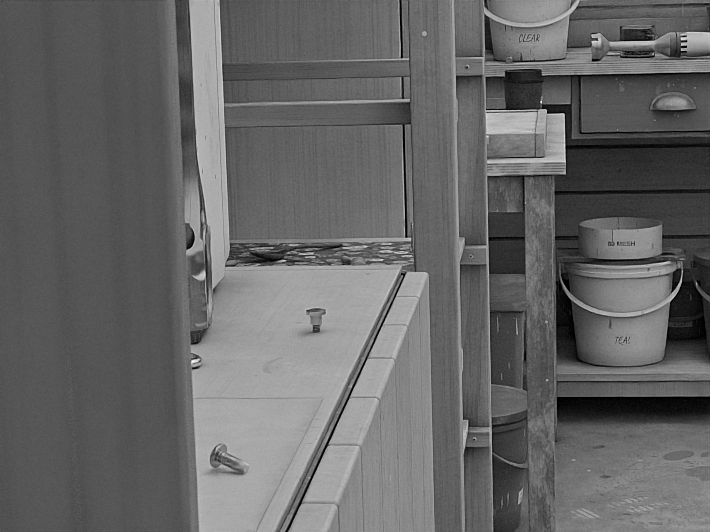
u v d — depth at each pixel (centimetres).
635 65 417.0
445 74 167.2
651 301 436.0
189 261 115.9
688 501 376.6
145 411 32.0
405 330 120.8
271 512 82.1
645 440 423.2
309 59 249.9
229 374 108.6
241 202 254.4
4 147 31.0
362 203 252.6
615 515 369.4
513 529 360.5
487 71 420.8
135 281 31.6
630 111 421.5
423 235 170.0
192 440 34.4
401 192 251.7
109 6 30.8
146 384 31.9
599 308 436.8
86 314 31.6
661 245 440.8
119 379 31.9
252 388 105.0
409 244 230.6
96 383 31.8
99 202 31.3
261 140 252.6
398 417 114.5
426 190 169.3
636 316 435.6
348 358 111.8
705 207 480.7
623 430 432.2
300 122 173.5
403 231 252.7
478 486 242.1
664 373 431.8
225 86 251.8
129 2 30.8
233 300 131.1
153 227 31.4
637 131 422.2
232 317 125.1
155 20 30.9
